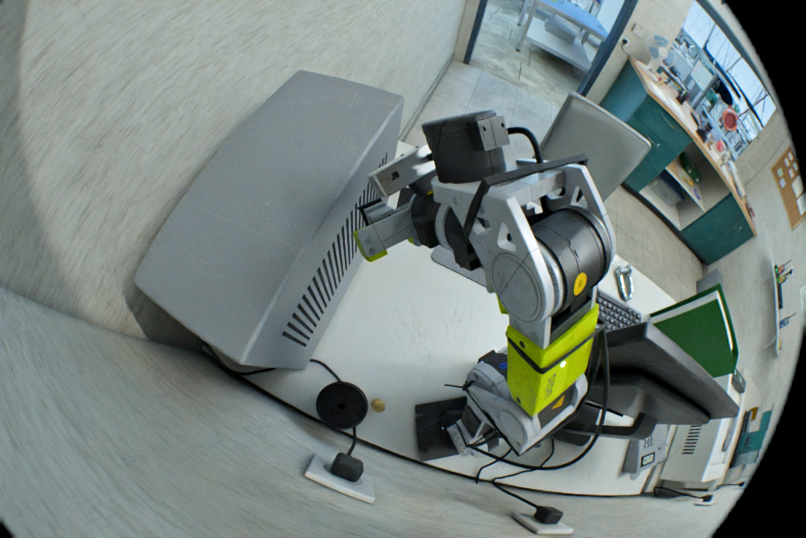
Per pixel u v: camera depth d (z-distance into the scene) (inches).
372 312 24.67
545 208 7.35
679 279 56.45
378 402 20.77
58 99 5.18
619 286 25.29
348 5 19.35
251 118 13.71
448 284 25.59
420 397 22.24
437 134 7.48
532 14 71.31
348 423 17.47
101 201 9.77
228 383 19.84
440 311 24.76
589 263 5.30
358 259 23.47
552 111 76.41
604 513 11.39
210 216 11.66
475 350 23.58
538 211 28.53
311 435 17.88
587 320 6.57
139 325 15.24
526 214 7.79
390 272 25.89
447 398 22.19
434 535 8.13
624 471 17.04
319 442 17.06
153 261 10.91
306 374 22.78
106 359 9.18
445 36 58.81
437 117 71.11
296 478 9.99
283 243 11.27
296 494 8.50
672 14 18.57
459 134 7.10
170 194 14.29
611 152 31.92
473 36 70.83
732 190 29.35
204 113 13.72
